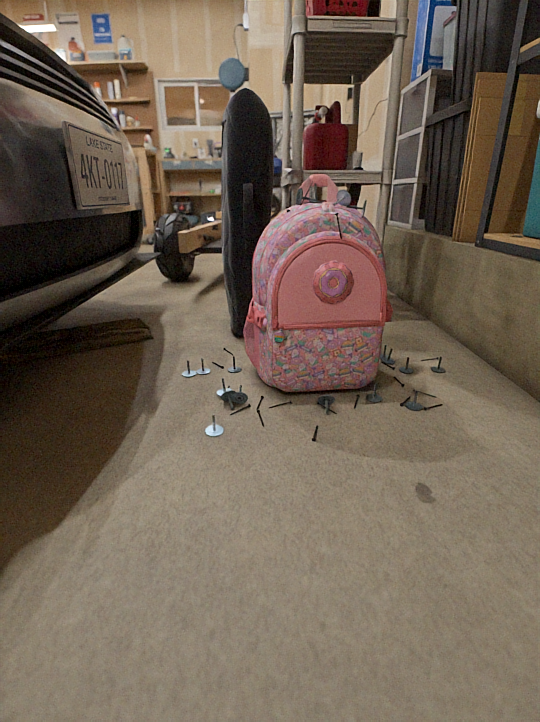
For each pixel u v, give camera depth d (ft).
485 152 3.662
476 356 3.530
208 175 16.781
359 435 2.376
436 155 4.607
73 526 1.716
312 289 2.523
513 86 3.086
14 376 3.173
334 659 1.209
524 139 3.626
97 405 2.728
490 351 3.337
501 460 2.134
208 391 2.921
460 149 4.017
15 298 1.975
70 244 2.589
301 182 3.843
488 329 3.362
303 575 1.493
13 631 1.280
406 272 5.256
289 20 4.539
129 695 1.114
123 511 1.803
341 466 2.104
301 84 3.490
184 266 6.461
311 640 1.265
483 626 1.294
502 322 3.160
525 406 2.682
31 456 2.184
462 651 1.221
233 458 2.174
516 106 3.523
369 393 2.880
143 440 2.335
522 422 2.492
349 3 3.332
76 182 2.293
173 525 1.727
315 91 11.610
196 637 1.275
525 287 2.866
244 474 2.048
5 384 3.036
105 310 5.017
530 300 2.814
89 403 2.754
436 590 1.425
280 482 1.989
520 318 2.932
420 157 5.025
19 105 1.880
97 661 1.200
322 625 1.311
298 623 1.319
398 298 5.531
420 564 1.531
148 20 14.337
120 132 3.535
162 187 15.941
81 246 2.753
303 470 2.076
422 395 2.845
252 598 1.406
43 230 2.264
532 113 3.546
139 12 14.218
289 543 1.635
